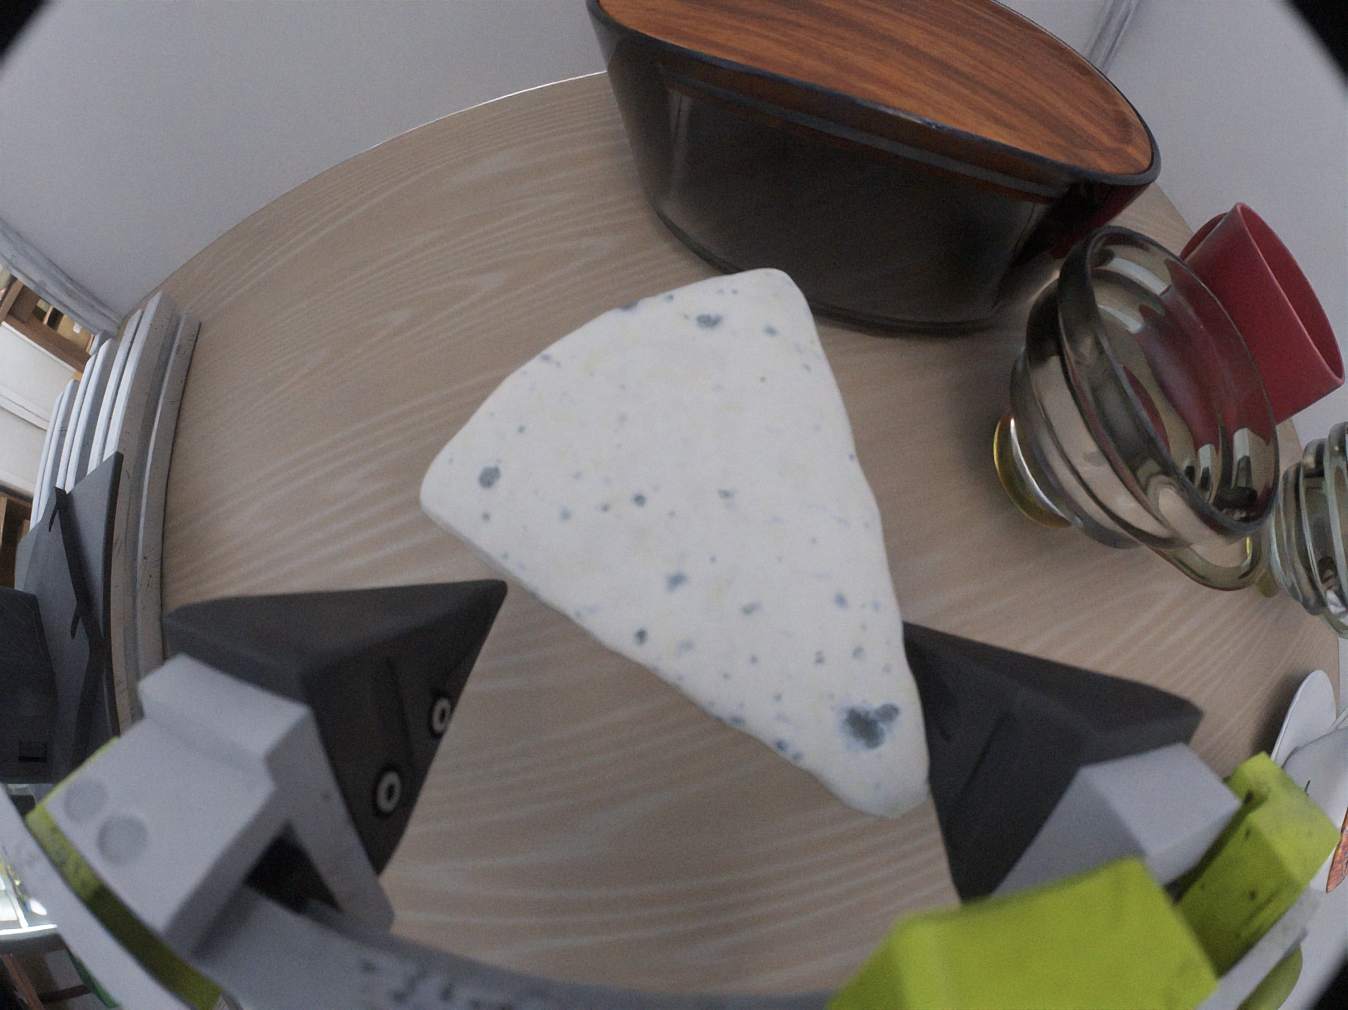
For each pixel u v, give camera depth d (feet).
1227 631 0.401
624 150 0.650
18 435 2.786
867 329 0.539
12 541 2.961
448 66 0.624
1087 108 0.275
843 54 0.280
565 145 0.665
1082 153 0.232
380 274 0.618
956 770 0.195
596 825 0.424
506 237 0.612
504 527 0.270
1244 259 0.228
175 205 0.581
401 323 0.587
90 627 0.332
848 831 0.407
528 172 0.651
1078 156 0.230
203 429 0.582
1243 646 0.389
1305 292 0.210
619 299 0.568
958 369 0.521
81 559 0.377
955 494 0.484
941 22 0.318
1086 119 0.267
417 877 0.412
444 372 0.559
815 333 0.297
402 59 0.569
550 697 0.459
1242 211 0.233
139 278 0.674
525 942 0.390
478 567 0.495
